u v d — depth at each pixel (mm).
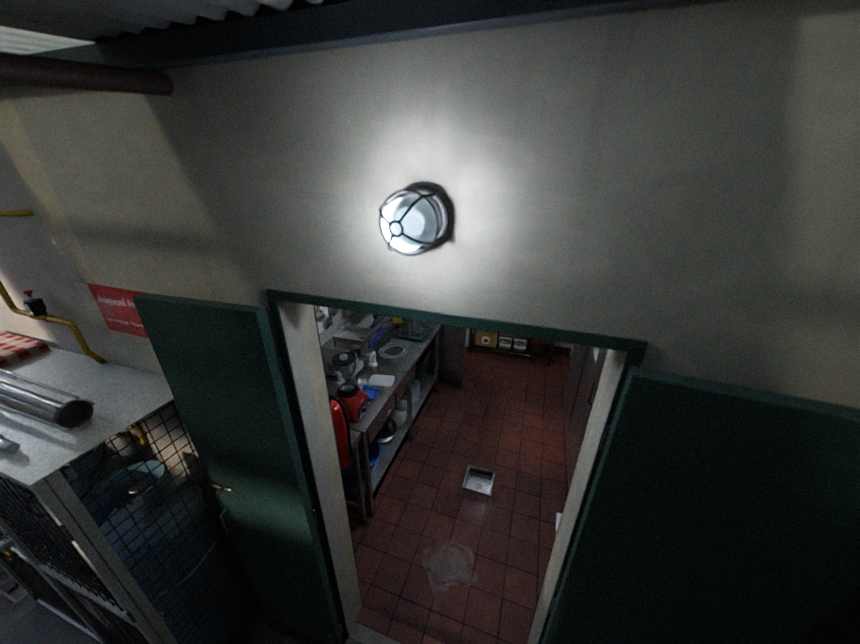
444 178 673
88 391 1260
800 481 584
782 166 505
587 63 529
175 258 1040
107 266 1174
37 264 1320
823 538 607
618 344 689
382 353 2934
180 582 1451
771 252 551
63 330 1477
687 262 596
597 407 879
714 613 772
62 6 584
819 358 591
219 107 774
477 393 3852
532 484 2750
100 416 1134
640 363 690
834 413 529
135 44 723
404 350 3012
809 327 577
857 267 525
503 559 2226
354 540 2338
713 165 530
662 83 510
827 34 440
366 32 569
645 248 608
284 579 1561
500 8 499
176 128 838
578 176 596
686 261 596
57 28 688
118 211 1036
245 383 1031
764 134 497
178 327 1002
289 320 1030
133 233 1056
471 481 2871
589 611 941
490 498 2634
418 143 662
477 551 2272
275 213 845
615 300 662
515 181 633
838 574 623
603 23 504
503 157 623
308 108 706
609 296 663
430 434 3262
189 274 1049
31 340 1537
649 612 851
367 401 2229
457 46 576
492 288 737
